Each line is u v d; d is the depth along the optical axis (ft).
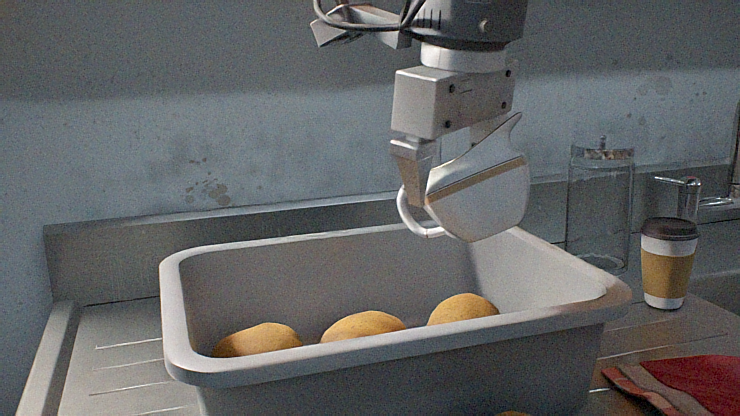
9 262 2.888
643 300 2.841
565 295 2.187
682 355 2.374
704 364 2.237
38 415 2.036
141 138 2.933
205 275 2.395
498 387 1.874
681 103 3.748
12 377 3.003
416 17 1.672
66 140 2.844
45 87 2.773
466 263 2.690
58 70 2.773
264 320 2.494
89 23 2.768
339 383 1.707
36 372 2.300
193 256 2.366
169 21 2.857
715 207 3.660
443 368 1.792
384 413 1.783
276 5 2.974
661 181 3.544
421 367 1.769
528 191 1.802
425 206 1.833
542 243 2.369
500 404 1.897
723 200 3.672
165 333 1.737
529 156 3.535
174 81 2.919
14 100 2.750
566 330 1.880
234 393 1.627
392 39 1.836
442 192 1.733
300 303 2.528
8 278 2.902
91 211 2.940
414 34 1.770
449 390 1.824
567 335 1.887
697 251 3.441
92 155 2.889
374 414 1.774
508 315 1.787
